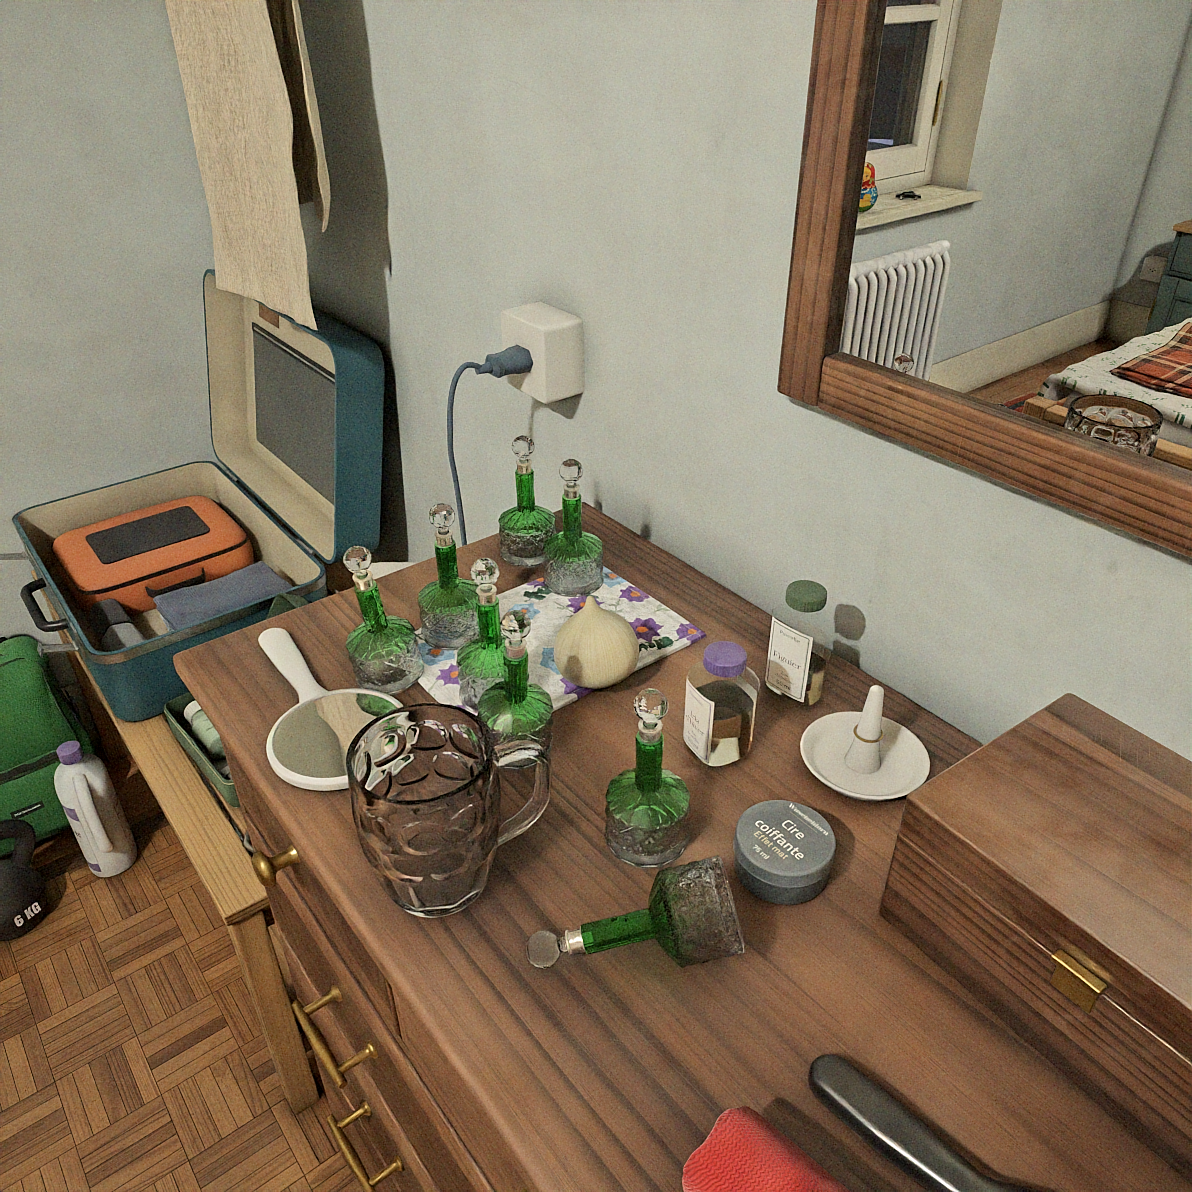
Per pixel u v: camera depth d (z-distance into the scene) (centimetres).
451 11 103.9
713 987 59.9
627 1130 52.7
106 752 201.3
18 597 185.7
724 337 88.4
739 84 77.2
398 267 133.9
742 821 66.9
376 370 142.6
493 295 117.1
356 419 143.9
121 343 177.3
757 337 85.2
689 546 103.6
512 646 71.1
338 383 139.4
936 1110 53.5
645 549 103.6
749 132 78.1
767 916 64.3
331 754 76.0
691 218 86.5
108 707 147.2
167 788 132.9
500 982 60.3
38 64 152.0
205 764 131.5
